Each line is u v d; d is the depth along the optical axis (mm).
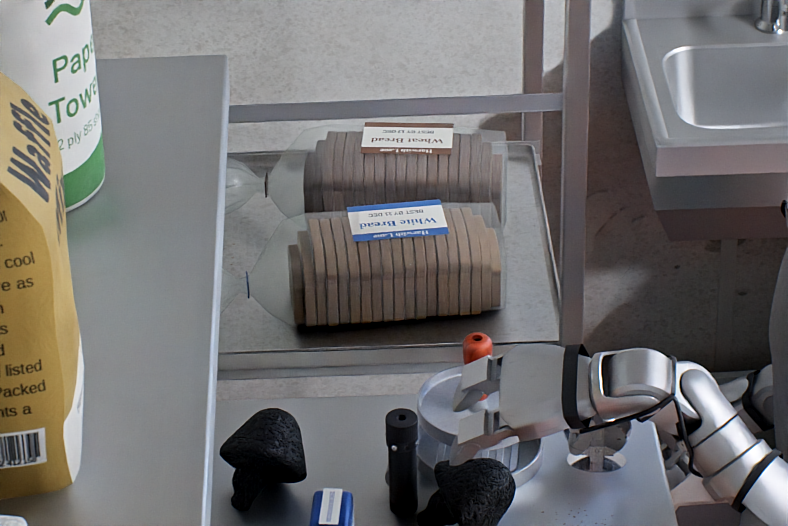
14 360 1380
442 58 3319
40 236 1347
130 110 1841
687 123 3021
